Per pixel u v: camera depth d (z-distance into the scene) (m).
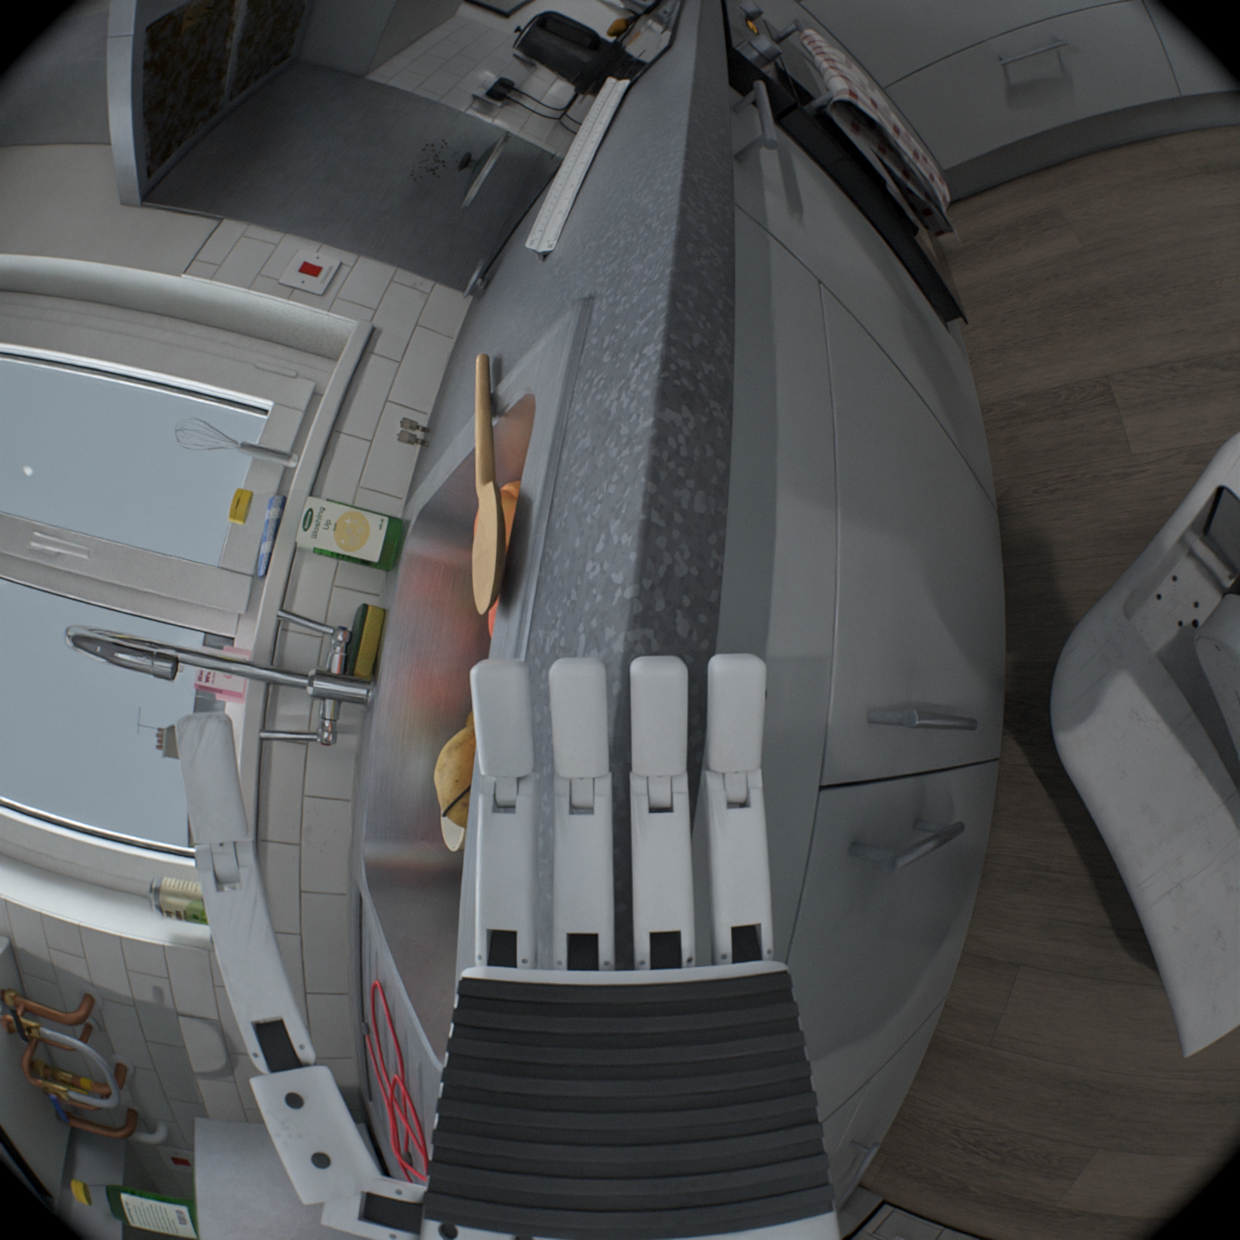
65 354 0.391
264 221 0.511
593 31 0.541
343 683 0.527
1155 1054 0.218
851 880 0.291
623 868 0.135
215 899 0.072
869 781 0.320
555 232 0.343
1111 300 0.519
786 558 0.256
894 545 0.347
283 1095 0.050
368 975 0.424
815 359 0.303
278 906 0.515
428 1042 0.232
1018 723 0.673
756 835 0.113
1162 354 0.442
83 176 0.254
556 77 0.886
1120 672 0.326
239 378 0.606
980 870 0.545
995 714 0.556
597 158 0.335
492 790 0.121
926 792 0.376
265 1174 0.227
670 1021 0.077
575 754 0.118
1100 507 0.585
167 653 0.289
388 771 0.521
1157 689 0.286
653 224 0.192
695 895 0.204
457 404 0.495
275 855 0.526
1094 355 0.576
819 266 0.338
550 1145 0.053
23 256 0.227
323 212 0.572
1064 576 0.640
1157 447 0.480
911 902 0.366
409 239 0.670
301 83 0.482
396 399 0.672
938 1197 0.355
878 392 0.367
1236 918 0.132
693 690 0.155
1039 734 0.635
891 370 0.398
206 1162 0.190
